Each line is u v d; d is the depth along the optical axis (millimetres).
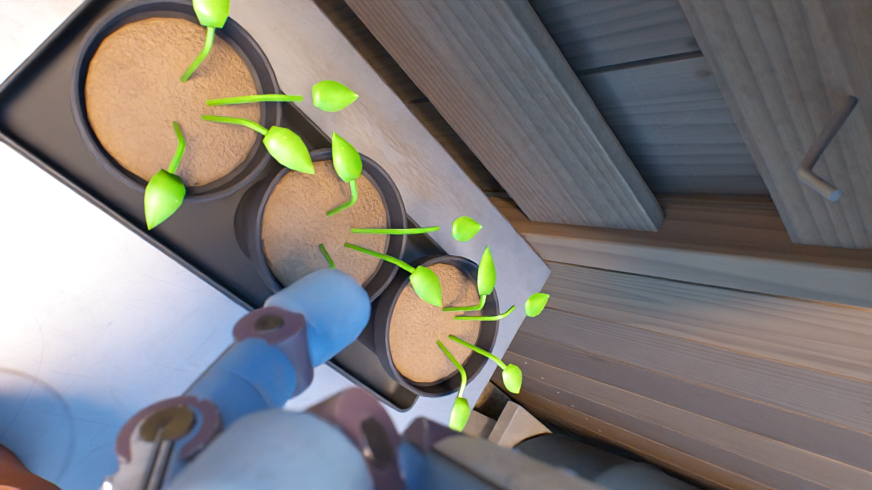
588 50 422
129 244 375
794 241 395
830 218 358
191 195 309
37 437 356
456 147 653
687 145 449
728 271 440
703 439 1088
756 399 794
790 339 611
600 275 731
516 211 613
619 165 438
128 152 293
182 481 57
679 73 395
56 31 311
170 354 397
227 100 303
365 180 375
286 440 63
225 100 303
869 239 355
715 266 444
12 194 336
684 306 678
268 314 138
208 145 313
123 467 99
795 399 727
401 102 484
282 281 352
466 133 510
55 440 362
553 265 784
